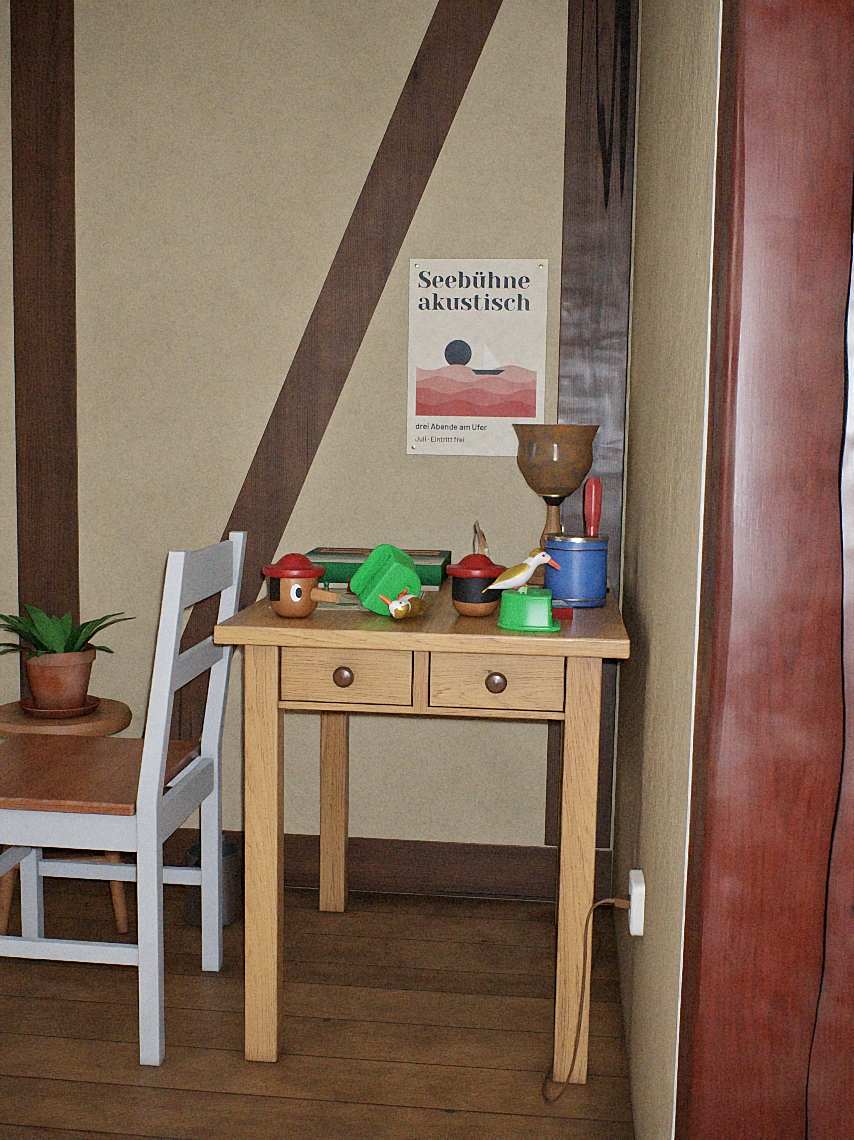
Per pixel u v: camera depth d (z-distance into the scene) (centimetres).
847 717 118.0
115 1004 233.5
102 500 289.0
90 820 208.2
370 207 275.2
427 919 276.9
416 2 269.4
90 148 280.3
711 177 129.4
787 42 111.8
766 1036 122.2
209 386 283.5
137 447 286.8
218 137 277.1
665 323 183.0
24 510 291.1
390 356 278.4
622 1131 194.0
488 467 278.9
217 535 287.1
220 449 284.8
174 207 279.8
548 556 204.3
